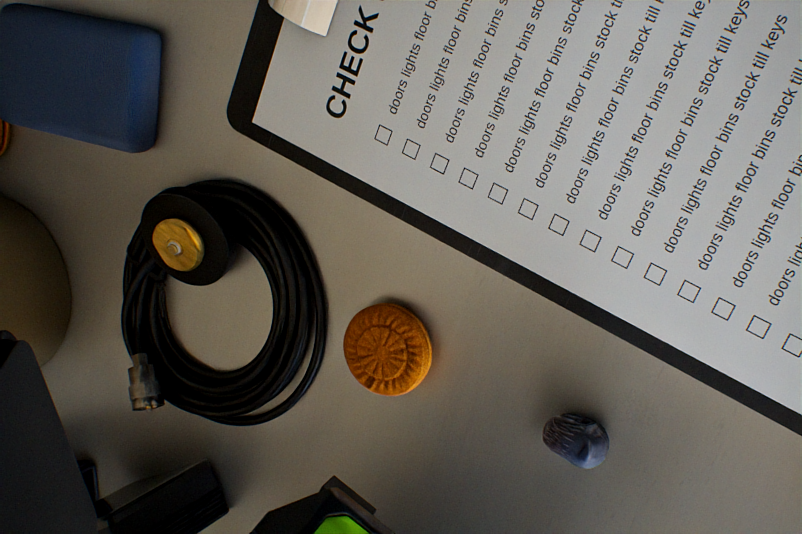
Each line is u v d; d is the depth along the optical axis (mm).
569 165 461
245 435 577
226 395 571
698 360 454
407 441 531
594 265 465
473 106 476
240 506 588
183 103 553
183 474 568
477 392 508
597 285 466
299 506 363
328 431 552
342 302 533
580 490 494
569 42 451
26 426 119
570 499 497
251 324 561
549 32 454
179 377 577
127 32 535
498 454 510
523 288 487
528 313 489
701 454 465
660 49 435
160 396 571
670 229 447
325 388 547
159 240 541
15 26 565
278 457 570
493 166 477
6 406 115
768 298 435
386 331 508
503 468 510
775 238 429
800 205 422
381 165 503
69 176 598
